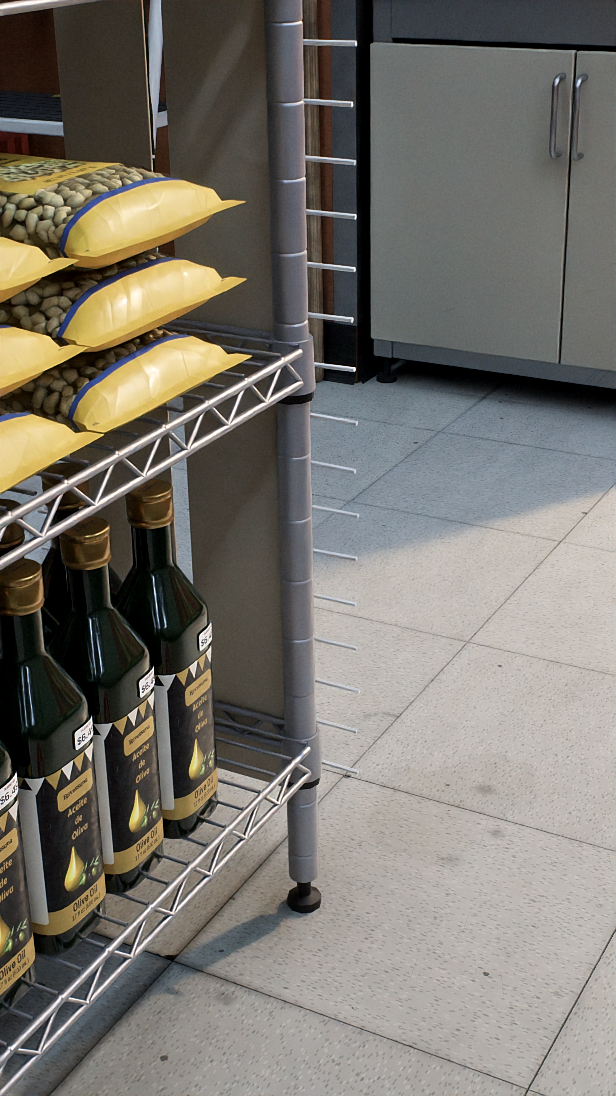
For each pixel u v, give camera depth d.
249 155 1.091
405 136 2.370
